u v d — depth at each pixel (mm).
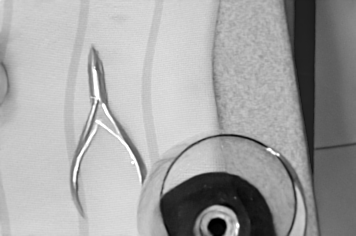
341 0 1590
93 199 656
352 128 1552
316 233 652
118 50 675
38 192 659
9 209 658
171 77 670
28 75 674
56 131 666
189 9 677
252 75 670
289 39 681
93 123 666
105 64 674
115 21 679
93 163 660
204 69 670
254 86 669
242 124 664
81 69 674
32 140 666
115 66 673
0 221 656
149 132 664
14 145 666
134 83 670
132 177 658
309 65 1431
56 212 656
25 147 665
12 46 678
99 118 667
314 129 1414
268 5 679
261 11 678
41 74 674
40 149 664
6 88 668
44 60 676
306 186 657
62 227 653
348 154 1545
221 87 669
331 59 1573
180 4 679
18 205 658
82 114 668
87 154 662
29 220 656
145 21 678
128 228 652
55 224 654
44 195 659
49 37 678
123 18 679
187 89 667
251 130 663
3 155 665
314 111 1419
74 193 649
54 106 670
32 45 678
